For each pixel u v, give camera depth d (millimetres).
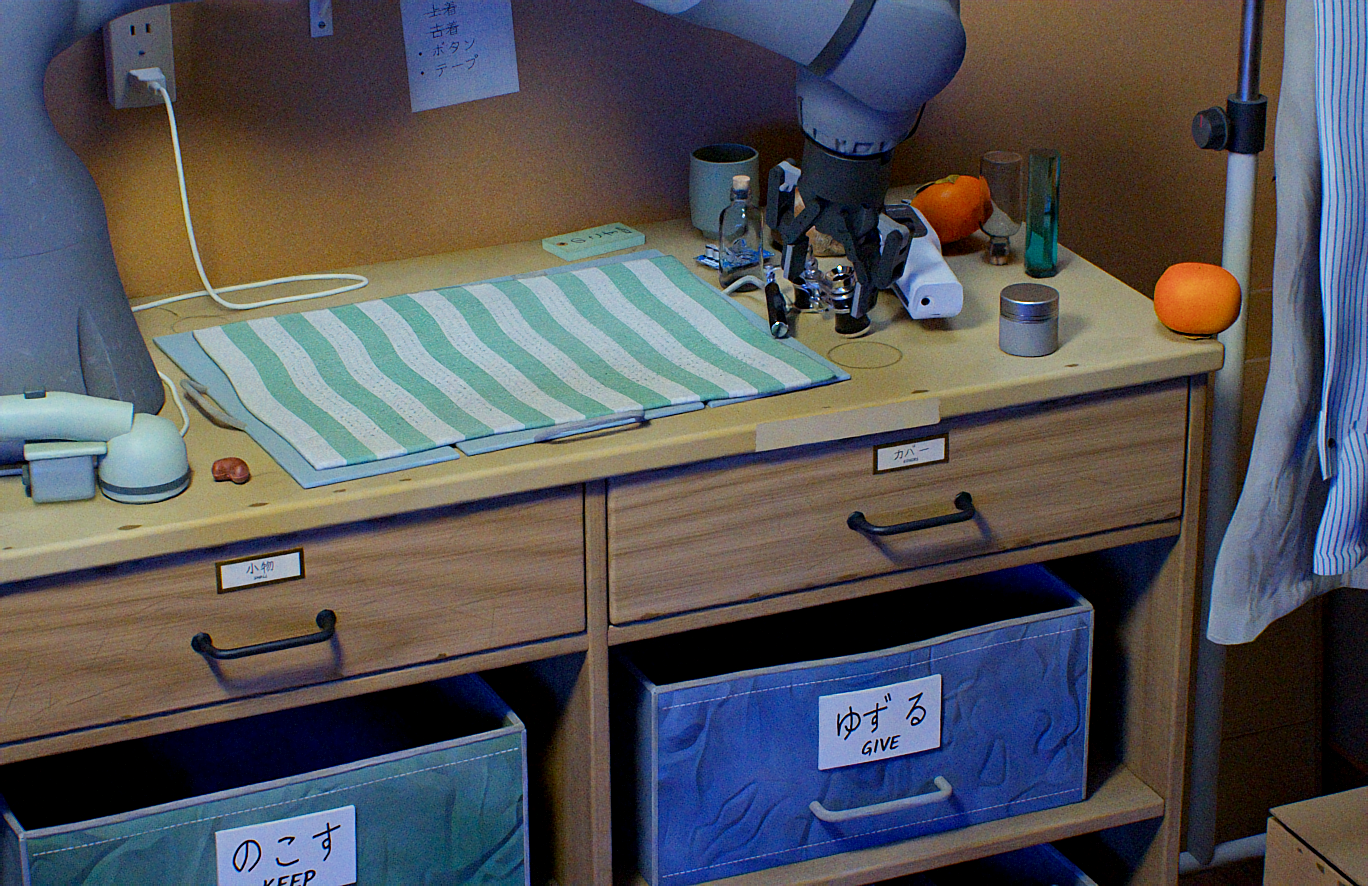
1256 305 3439
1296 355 2706
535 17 3008
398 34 2961
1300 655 3558
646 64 3070
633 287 2902
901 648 2819
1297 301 2696
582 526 2615
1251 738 3559
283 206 2976
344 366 2731
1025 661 2880
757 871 2853
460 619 2600
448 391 2675
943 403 2693
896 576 2758
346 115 2969
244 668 2539
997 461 2752
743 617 2711
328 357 2751
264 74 2924
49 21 2487
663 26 3063
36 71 2492
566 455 2574
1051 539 2804
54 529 2450
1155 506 2836
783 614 3211
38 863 2539
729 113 3123
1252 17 3050
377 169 3000
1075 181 3307
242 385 2688
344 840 2643
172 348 2782
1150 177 3342
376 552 2548
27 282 2548
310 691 2574
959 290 2772
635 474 2617
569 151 3071
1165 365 2768
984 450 2743
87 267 2583
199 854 2598
